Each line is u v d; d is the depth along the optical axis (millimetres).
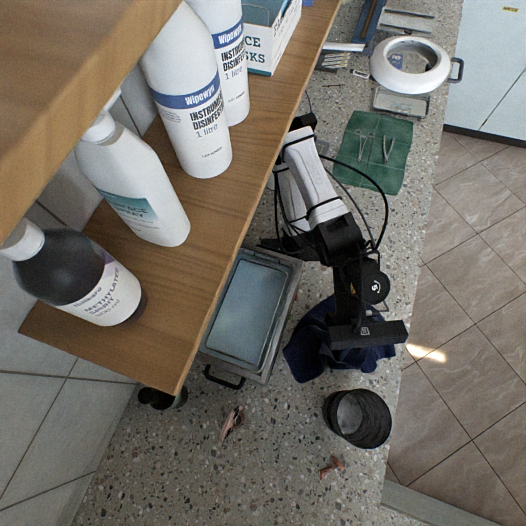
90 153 299
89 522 702
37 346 457
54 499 611
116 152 293
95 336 406
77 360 554
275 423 766
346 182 1037
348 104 1183
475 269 1845
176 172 508
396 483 1352
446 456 1482
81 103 133
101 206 487
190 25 319
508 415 1539
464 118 2086
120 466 743
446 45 1294
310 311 857
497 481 1435
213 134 426
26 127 117
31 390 471
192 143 427
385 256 931
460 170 2130
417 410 1563
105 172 311
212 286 427
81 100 133
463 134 2243
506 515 1385
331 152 1095
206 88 366
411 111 1152
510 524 1372
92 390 627
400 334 500
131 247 456
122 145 294
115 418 756
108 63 140
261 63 573
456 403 1569
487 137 2202
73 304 299
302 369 812
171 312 415
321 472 701
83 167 319
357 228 557
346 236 554
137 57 156
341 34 1349
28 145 117
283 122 542
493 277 1822
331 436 751
